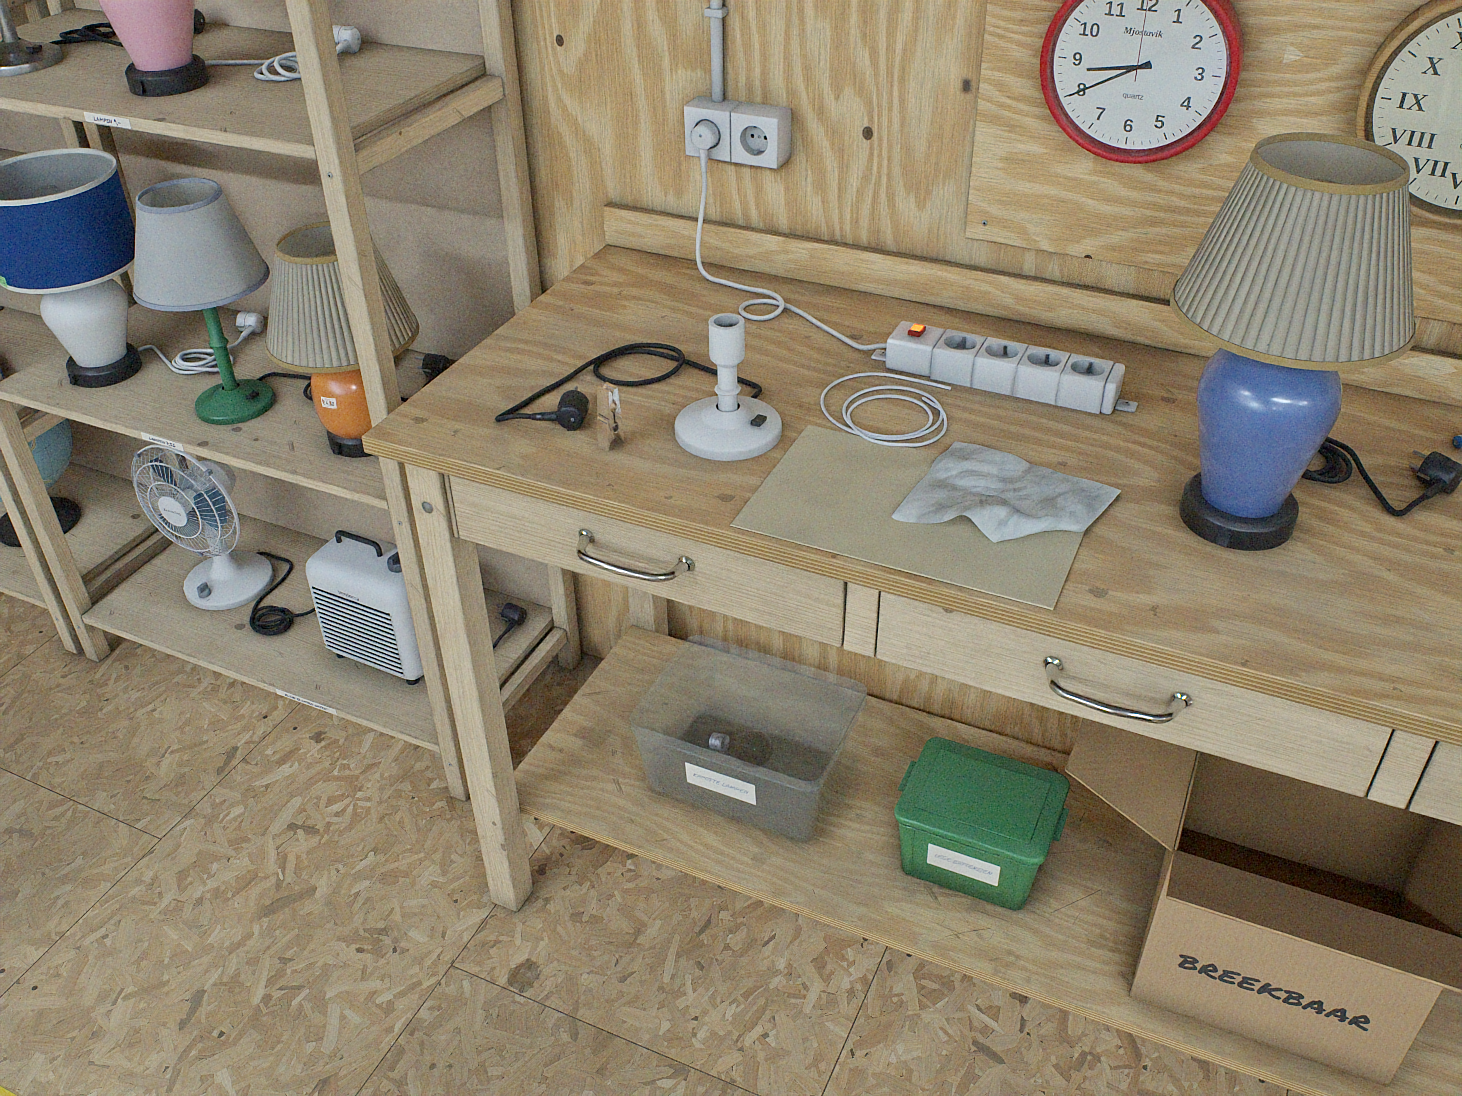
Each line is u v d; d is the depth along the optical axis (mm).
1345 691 1138
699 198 1835
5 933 2002
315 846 2139
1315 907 1385
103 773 2275
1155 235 1574
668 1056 1826
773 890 1811
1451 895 1491
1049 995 1669
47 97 1719
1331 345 1112
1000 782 1785
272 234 2206
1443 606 1229
